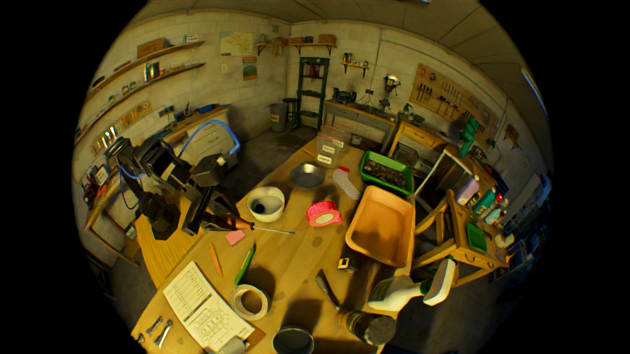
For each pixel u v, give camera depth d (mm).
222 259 326
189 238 372
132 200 675
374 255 338
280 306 259
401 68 1476
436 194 1474
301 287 309
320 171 621
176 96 921
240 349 118
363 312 179
